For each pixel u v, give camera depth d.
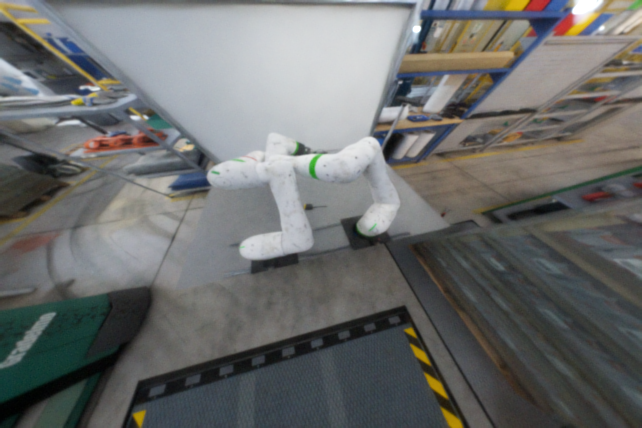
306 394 0.840
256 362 0.926
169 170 1.578
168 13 0.549
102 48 0.590
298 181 1.124
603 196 1.049
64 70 4.267
